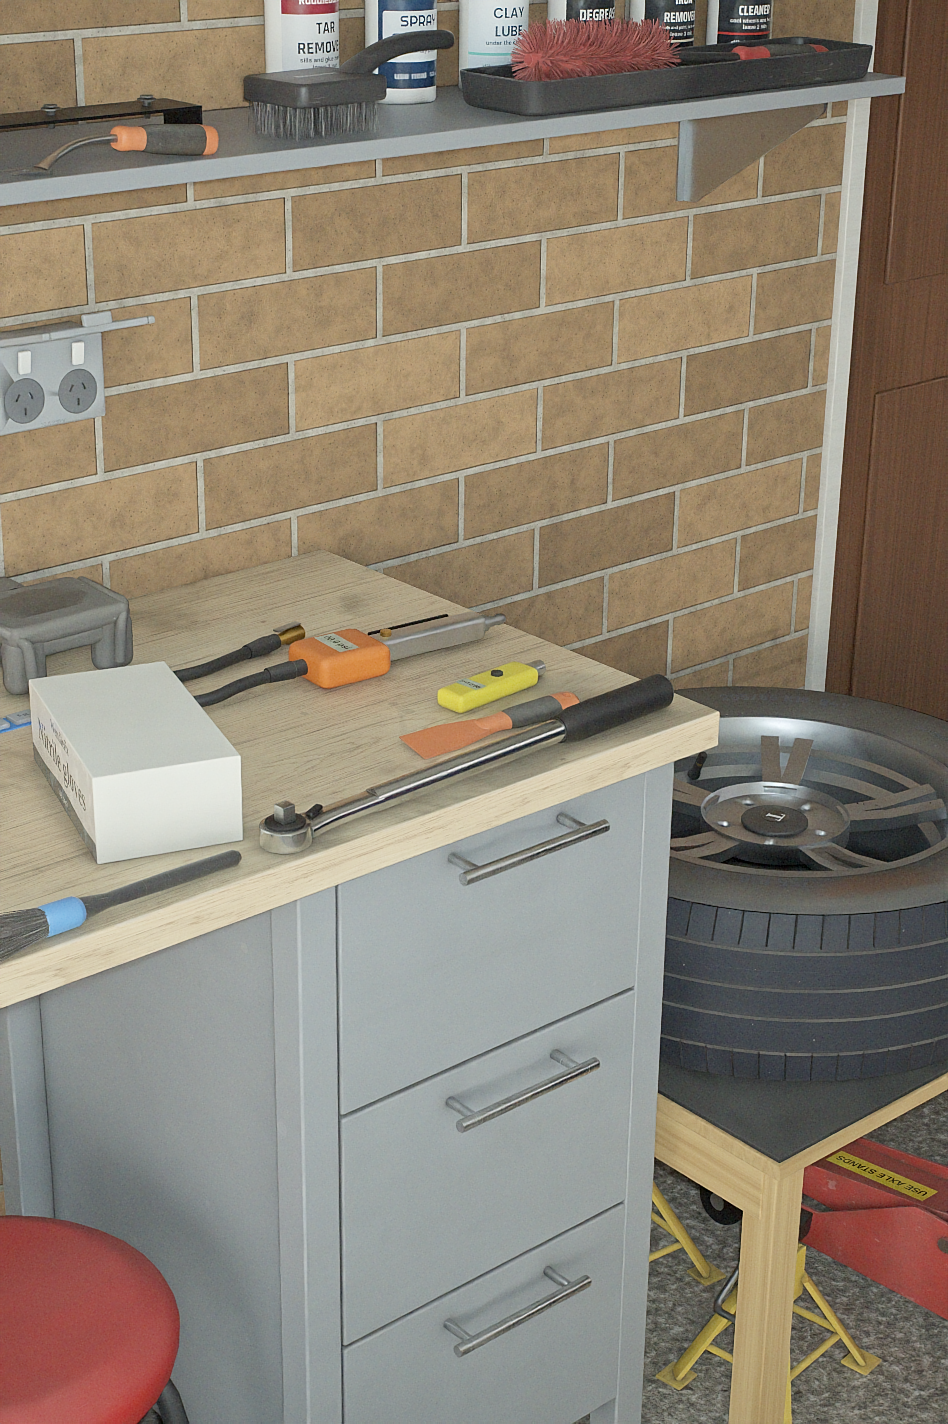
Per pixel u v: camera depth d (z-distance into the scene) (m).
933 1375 2.626
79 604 2.153
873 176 3.025
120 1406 1.914
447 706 2.094
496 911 2.037
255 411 2.407
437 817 1.898
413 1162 2.066
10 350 2.125
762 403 2.939
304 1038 1.924
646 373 2.781
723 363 2.867
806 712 2.773
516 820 2.017
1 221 2.144
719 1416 2.557
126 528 2.343
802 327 2.946
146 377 2.303
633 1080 2.244
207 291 2.321
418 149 2.138
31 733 2.036
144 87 2.201
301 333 2.416
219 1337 2.252
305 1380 2.062
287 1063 1.948
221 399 2.373
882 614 3.320
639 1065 2.243
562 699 2.084
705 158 2.685
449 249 2.515
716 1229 2.881
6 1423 1.873
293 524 2.487
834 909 2.298
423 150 2.142
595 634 2.863
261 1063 2.057
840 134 2.881
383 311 2.480
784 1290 2.344
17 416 2.151
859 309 3.089
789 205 2.859
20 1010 2.360
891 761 2.699
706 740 2.102
